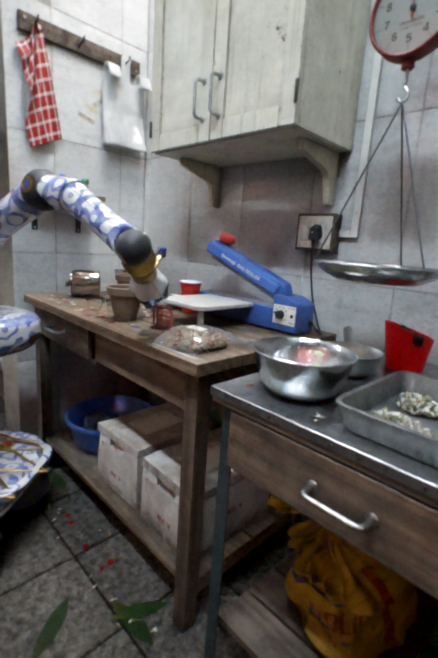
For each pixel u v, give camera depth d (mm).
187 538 930
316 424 602
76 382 1800
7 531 1288
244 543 1123
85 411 1727
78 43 1493
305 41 867
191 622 1006
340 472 557
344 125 1042
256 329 1171
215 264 1548
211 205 1485
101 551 1233
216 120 1072
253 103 982
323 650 797
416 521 485
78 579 1127
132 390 2036
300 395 654
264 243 1359
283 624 868
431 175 958
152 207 1812
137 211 1844
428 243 979
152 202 1808
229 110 1042
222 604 1080
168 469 1103
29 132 1434
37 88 1411
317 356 789
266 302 1223
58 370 1728
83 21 1509
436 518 467
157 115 1258
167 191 1720
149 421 1381
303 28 855
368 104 1037
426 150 960
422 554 484
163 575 1161
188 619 994
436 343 990
